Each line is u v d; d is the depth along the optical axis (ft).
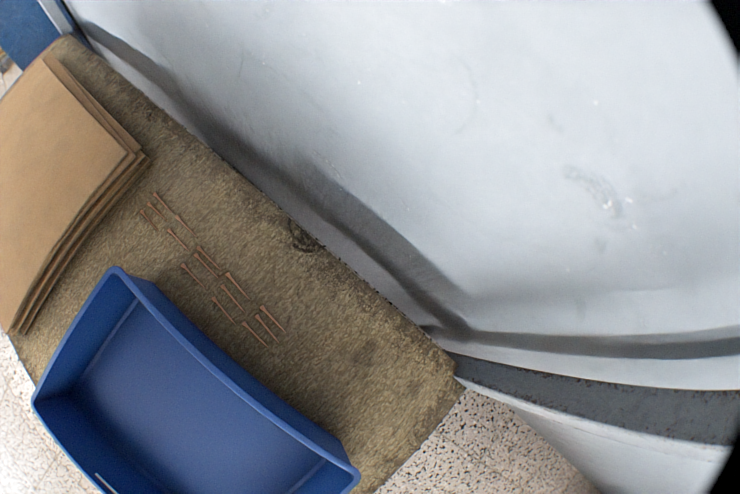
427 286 1.341
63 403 0.991
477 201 0.651
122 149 1.221
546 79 0.292
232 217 1.362
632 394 0.324
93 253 1.294
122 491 0.815
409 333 1.271
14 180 1.172
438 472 1.791
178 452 1.082
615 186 0.298
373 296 1.304
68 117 1.270
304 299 1.291
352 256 1.894
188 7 0.756
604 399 0.406
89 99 1.354
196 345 0.999
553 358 0.845
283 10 0.556
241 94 1.109
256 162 1.752
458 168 0.618
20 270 1.059
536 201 0.491
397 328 1.275
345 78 0.645
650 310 0.328
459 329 1.455
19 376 1.765
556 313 0.672
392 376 1.225
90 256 1.289
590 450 1.072
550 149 0.379
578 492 1.585
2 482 1.315
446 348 1.973
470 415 1.911
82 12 1.545
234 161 2.125
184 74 1.336
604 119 0.248
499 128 0.443
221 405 1.153
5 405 1.651
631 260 0.337
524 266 0.670
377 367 1.233
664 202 0.212
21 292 1.034
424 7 0.348
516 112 0.386
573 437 1.194
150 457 1.061
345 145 0.909
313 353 1.240
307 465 1.101
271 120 1.131
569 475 1.677
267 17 0.610
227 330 1.247
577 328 0.619
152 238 1.325
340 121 0.818
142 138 1.449
